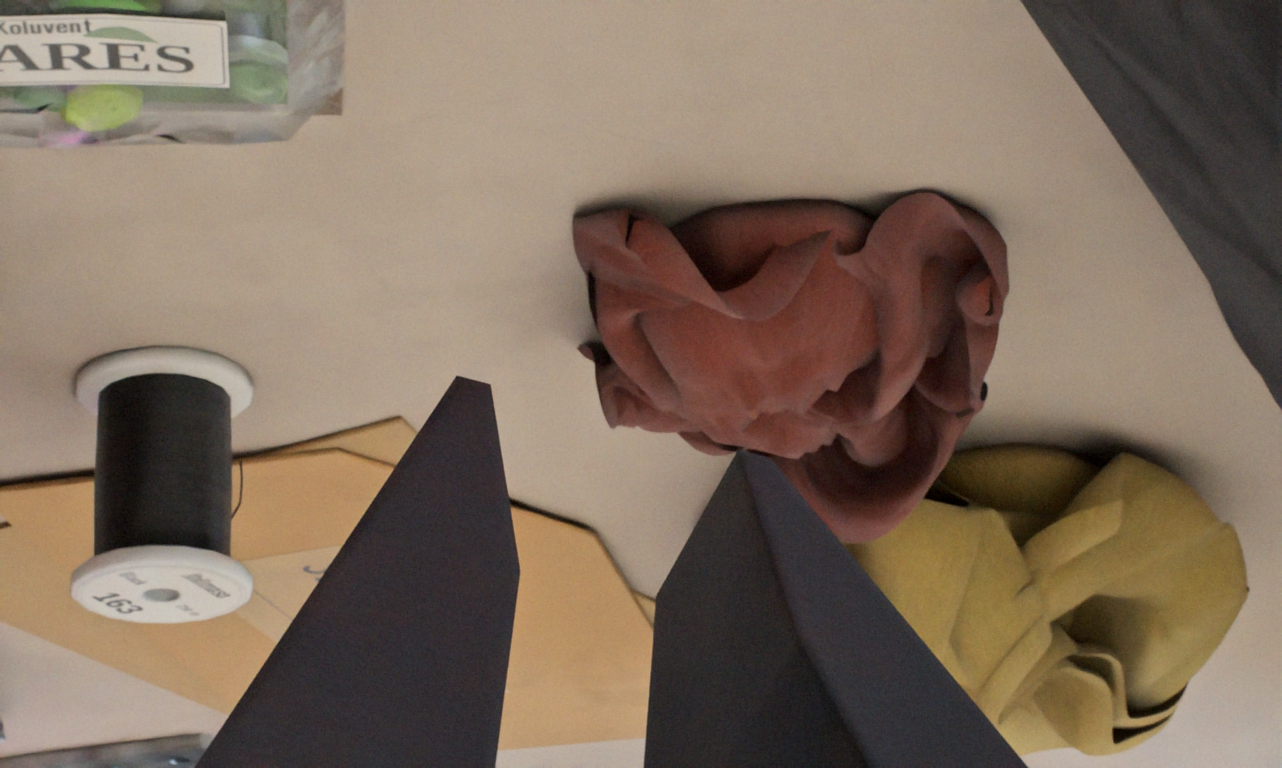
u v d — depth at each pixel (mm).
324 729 91
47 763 797
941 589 594
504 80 473
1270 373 450
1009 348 581
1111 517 614
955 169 509
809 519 118
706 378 526
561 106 481
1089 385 600
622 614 708
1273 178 396
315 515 637
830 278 515
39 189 499
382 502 107
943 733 105
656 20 458
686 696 120
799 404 525
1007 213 526
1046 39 428
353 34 457
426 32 458
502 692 97
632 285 521
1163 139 418
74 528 637
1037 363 589
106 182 498
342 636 97
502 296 547
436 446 113
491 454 114
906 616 598
